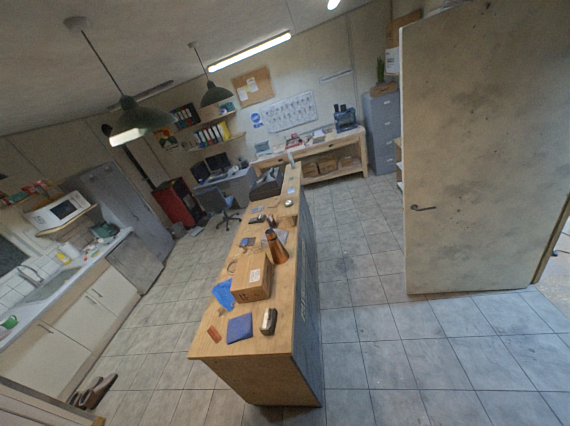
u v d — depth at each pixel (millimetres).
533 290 1805
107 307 2807
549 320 1623
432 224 1608
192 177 5142
